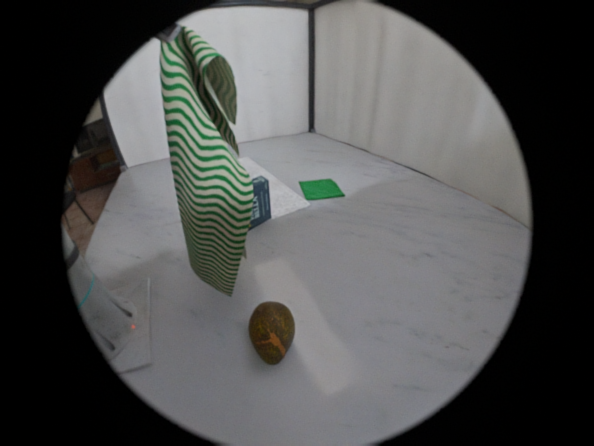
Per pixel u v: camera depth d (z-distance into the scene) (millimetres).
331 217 635
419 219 615
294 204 695
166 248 537
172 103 188
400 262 479
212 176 222
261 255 510
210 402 264
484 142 633
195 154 210
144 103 980
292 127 1475
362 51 941
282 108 1371
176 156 217
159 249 534
